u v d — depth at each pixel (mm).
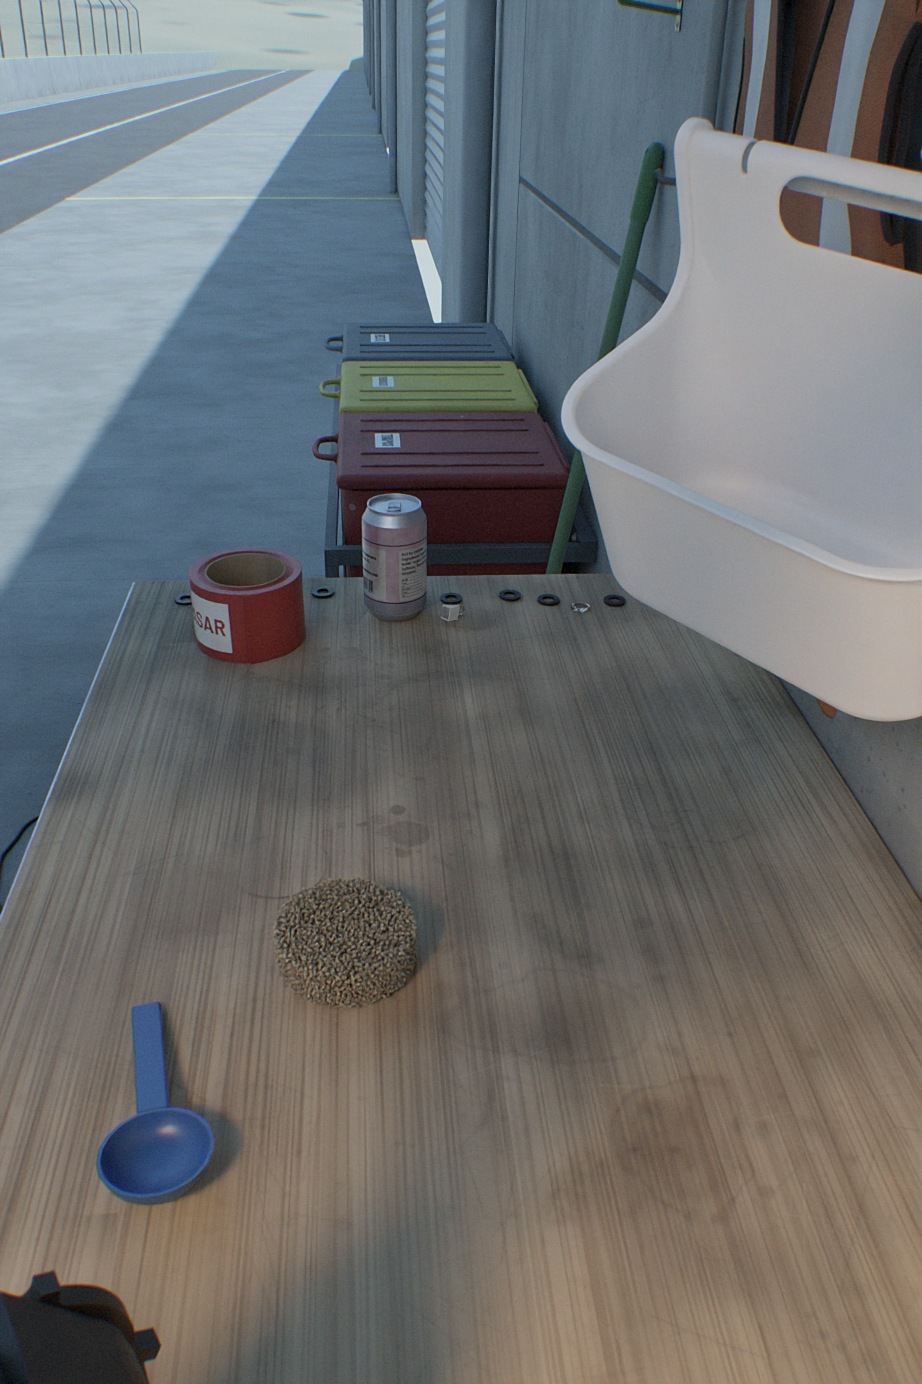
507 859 820
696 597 592
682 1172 592
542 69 2331
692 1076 649
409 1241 554
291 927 711
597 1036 675
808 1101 634
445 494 1875
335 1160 594
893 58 686
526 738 962
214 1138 604
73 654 2809
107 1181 553
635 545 602
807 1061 660
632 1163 597
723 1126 619
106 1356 328
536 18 2388
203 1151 583
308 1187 580
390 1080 642
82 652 2819
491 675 1055
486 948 739
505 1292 531
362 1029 675
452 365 2460
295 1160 594
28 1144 596
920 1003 701
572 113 2017
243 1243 550
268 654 1066
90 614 3003
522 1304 526
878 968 728
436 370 2433
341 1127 613
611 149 1712
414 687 1032
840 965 730
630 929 757
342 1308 522
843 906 781
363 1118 619
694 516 538
